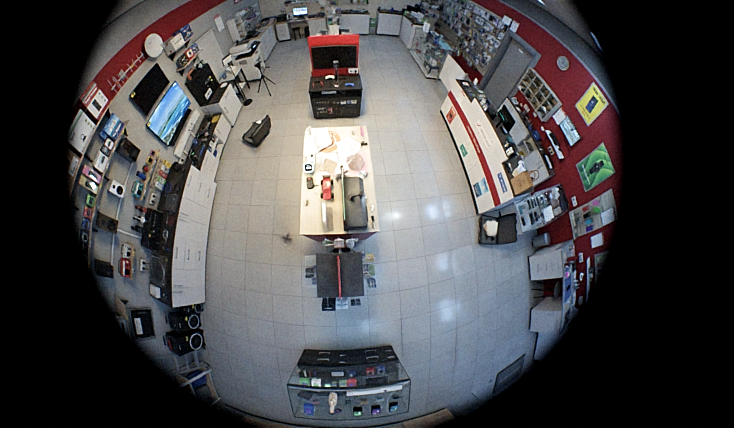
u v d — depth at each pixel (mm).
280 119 3485
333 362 1205
